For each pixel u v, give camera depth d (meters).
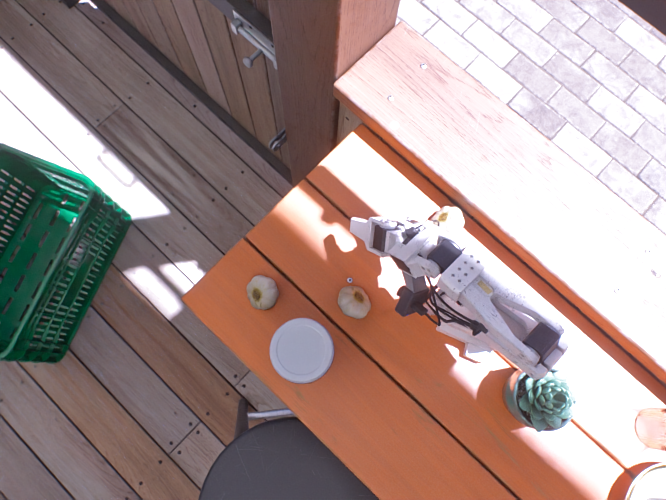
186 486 1.558
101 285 1.695
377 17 0.726
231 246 1.735
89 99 1.851
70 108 1.841
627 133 1.865
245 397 1.623
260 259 0.755
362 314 0.708
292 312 0.738
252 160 1.809
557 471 0.695
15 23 1.918
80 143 1.811
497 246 0.767
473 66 1.918
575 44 1.949
